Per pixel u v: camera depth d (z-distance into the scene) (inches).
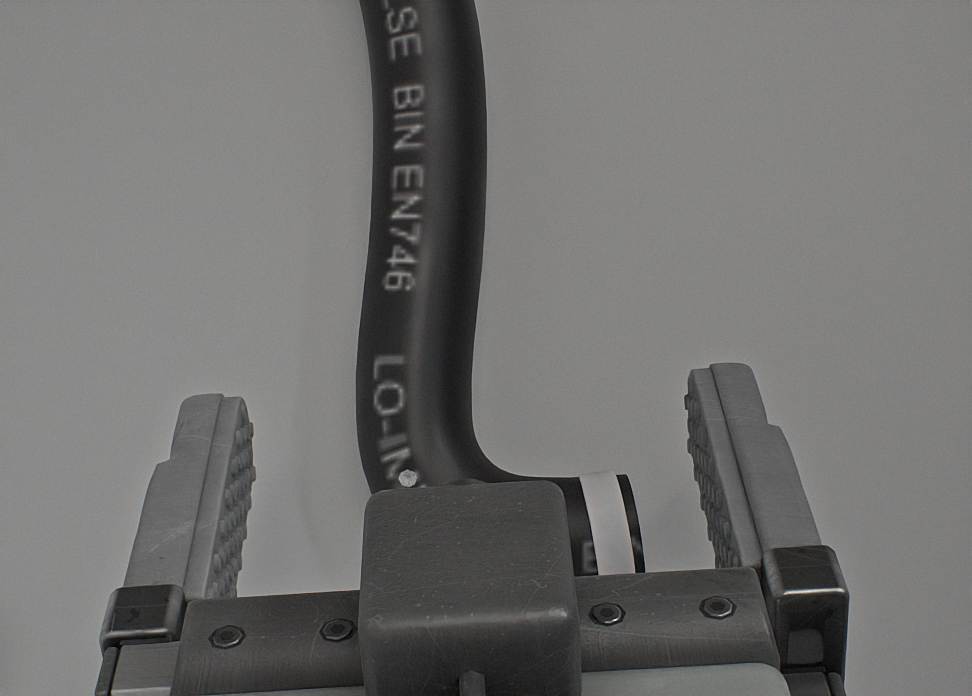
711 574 9.08
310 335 14.51
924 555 14.39
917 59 15.02
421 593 7.94
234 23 14.89
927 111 14.95
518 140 14.81
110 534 14.22
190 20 14.88
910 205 14.83
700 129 14.87
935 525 14.43
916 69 15.01
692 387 11.47
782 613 9.37
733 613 8.79
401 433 13.48
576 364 14.54
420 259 13.66
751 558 9.70
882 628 14.29
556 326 14.58
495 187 14.74
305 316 14.53
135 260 14.56
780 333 14.63
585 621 8.80
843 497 14.44
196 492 10.49
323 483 14.33
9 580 14.14
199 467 10.74
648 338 14.59
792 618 9.39
